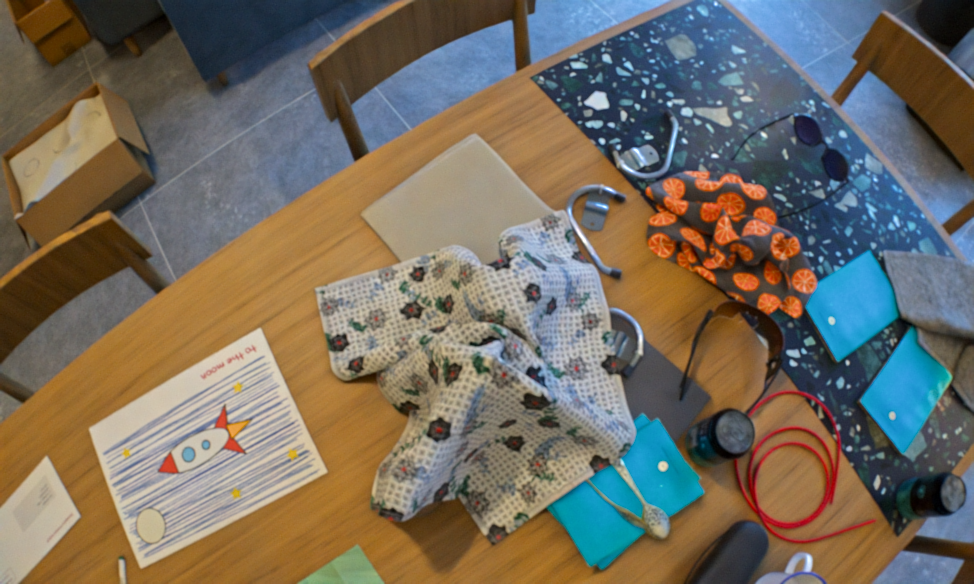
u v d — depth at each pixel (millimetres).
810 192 842
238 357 775
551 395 618
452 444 603
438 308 773
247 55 1702
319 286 803
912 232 825
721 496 720
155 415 753
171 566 697
